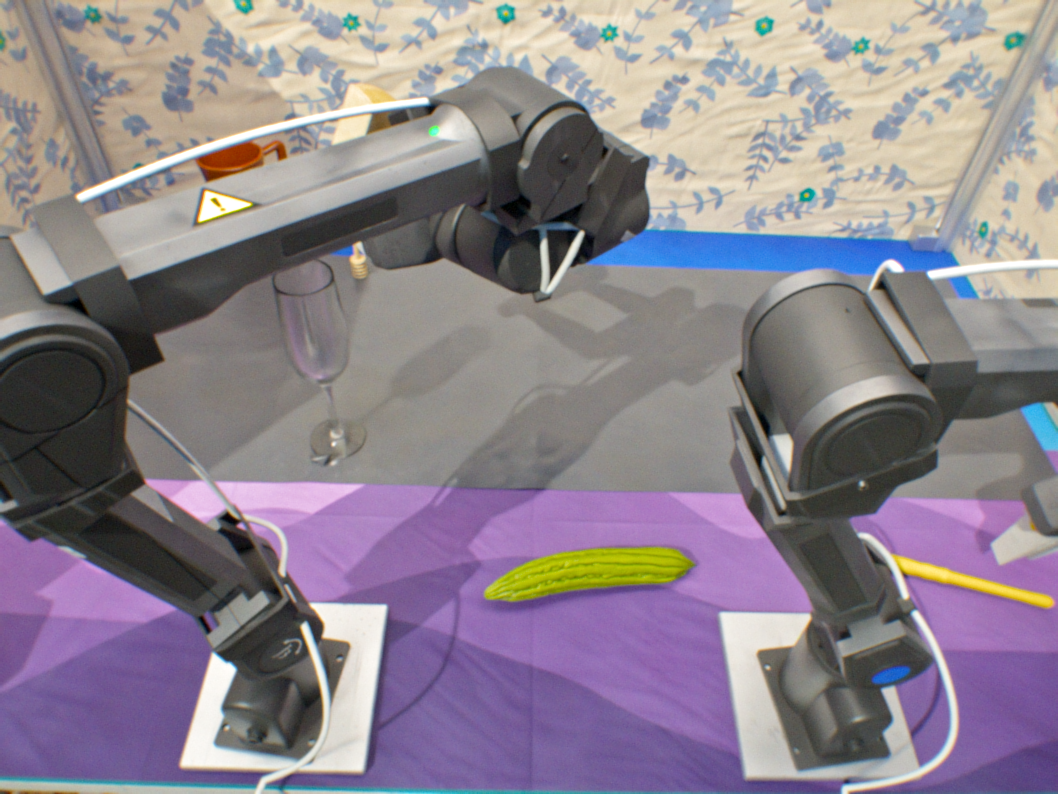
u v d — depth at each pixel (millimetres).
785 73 955
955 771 620
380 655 659
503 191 423
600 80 962
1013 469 840
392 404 867
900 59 940
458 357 920
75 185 1007
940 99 977
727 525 775
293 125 390
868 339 333
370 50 935
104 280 308
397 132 403
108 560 401
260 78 960
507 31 919
